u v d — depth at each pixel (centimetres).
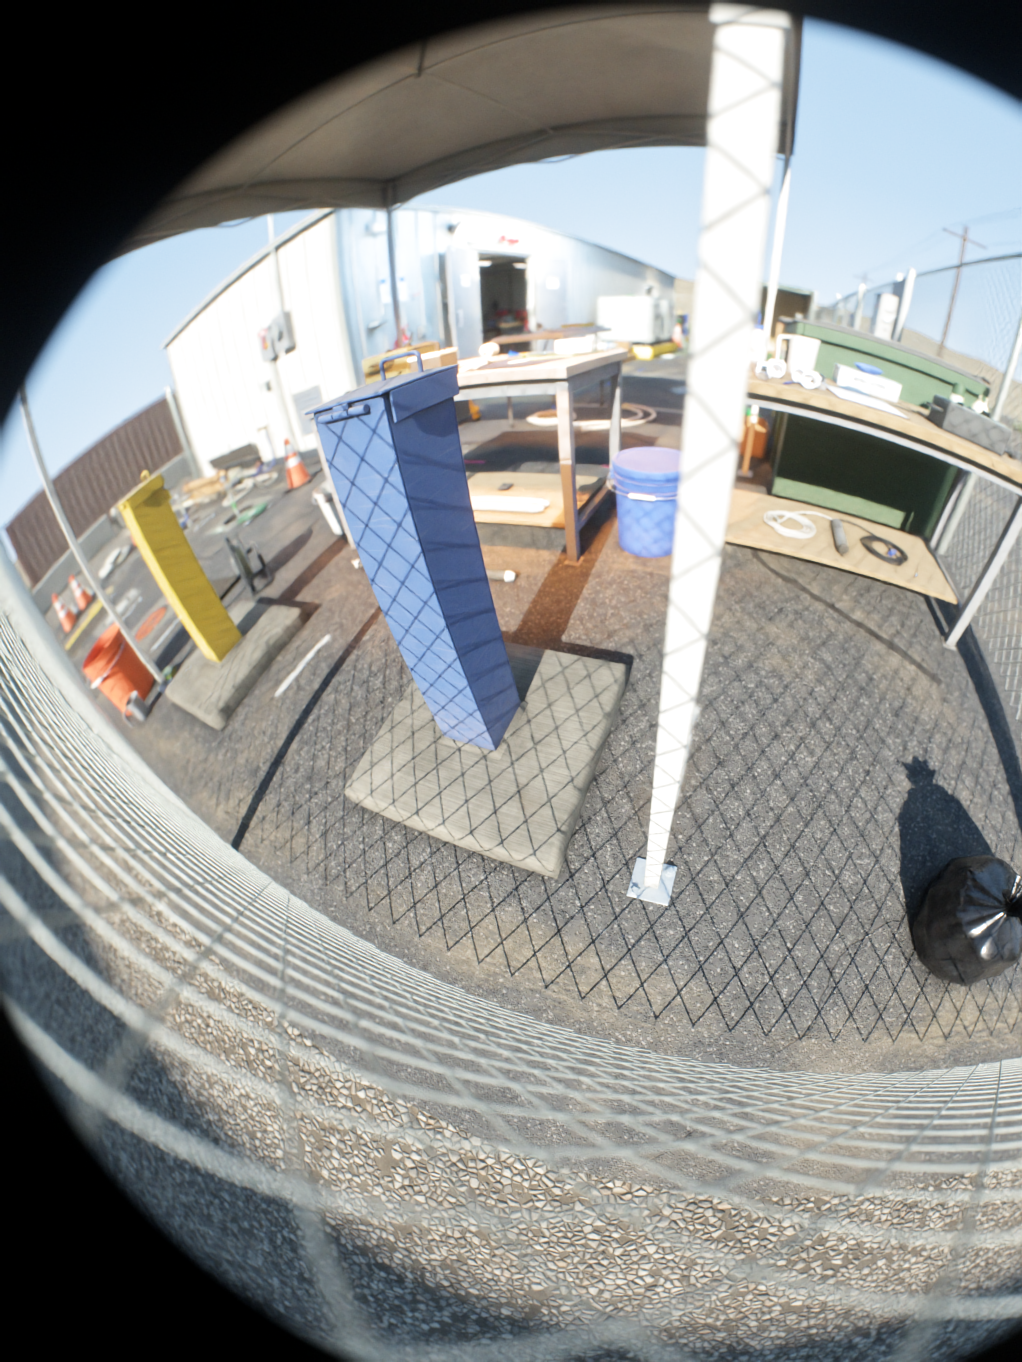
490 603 80.4
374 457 43.5
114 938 5.5
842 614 150.4
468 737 96.0
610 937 81.2
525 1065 28.0
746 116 5.4
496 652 88.0
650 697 120.6
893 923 83.0
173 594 83.9
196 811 83.7
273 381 232.0
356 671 122.2
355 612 141.1
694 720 116.4
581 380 113.8
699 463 22.4
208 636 103.9
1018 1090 51.5
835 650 137.5
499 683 92.6
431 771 94.3
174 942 9.9
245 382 225.7
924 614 156.8
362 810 93.3
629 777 104.8
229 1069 5.4
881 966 76.9
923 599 164.0
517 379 102.9
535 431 283.2
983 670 138.6
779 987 75.3
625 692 121.3
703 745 111.6
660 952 79.7
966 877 71.4
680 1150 53.7
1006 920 60.6
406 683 119.8
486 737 93.6
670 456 147.3
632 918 83.9
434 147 63.1
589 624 138.4
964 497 167.4
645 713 117.1
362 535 54.6
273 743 102.5
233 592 155.5
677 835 96.1
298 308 173.8
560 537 173.4
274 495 246.5
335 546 175.7
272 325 174.2
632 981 75.7
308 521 200.2
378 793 89.4
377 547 56.2
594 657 129.2
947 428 91.7
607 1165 51.0
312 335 200.2
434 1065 17.7
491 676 88.1
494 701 92.0
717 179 9.0
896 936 81.0
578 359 111.8
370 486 47.3
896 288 201.3
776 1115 25.9
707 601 30.2
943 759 111.9
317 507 213.3
